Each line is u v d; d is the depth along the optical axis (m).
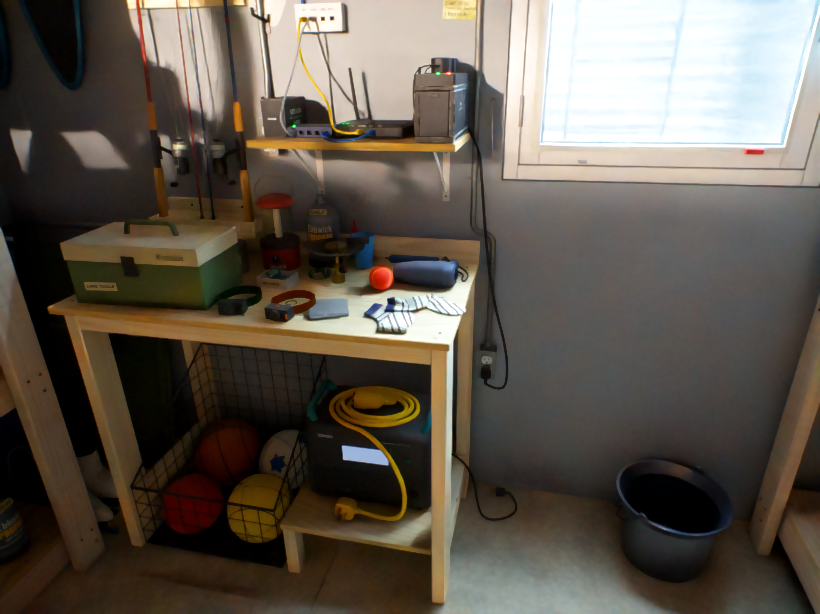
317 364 1.969
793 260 1.480
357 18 1.483
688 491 1.738
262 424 2.143
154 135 1.669
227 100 1.655
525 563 1.687
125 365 1.972
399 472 1.510
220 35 1.583
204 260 1.347
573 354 1.731
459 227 1.650
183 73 1.653
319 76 1.566
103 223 1.909
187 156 1.679
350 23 1.492
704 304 1.578
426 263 1.472
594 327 1.680
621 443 1.819
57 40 1.659
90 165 1.852
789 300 1.523
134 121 1.751
